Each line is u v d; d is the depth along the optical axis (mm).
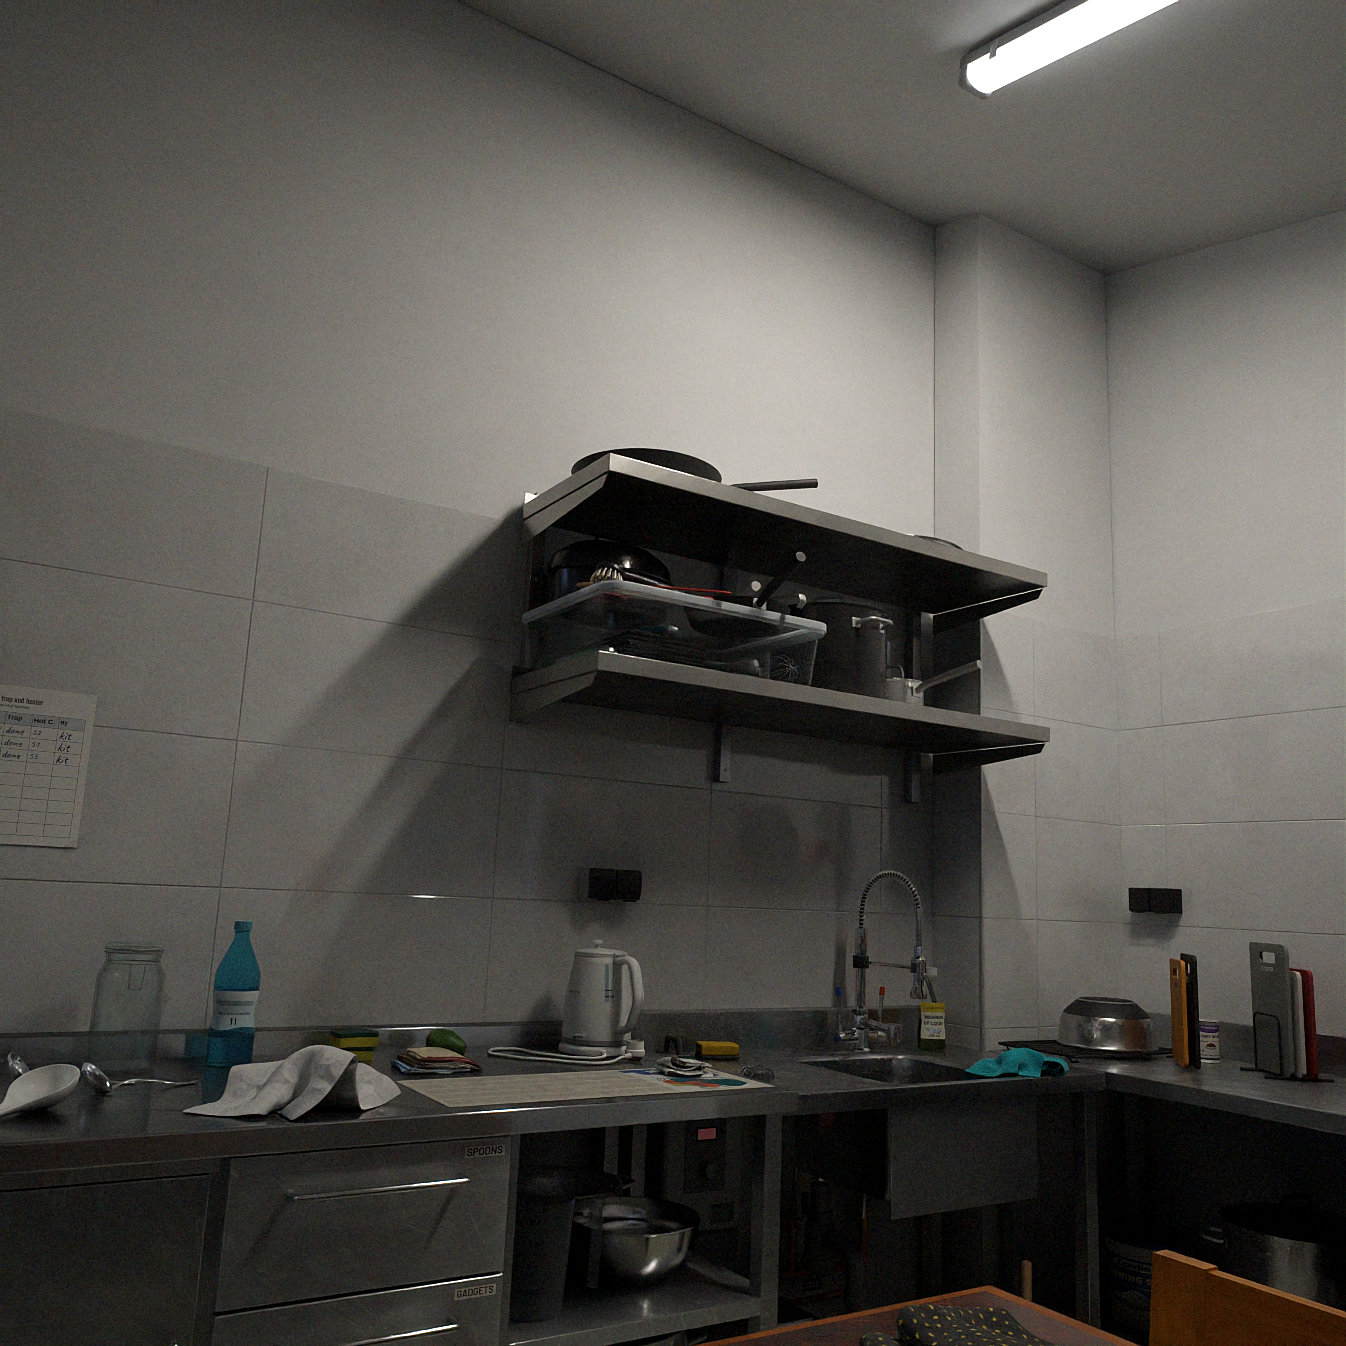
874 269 3599
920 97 3010
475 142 2875
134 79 2441
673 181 3205
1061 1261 3205
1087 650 3617
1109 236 3641
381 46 2768
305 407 2550
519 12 2903
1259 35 2552
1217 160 3095
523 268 2903
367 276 2671
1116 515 3769
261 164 2568
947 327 3660
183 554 2366
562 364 2929
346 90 2703
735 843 3021
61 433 2271
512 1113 1849
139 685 2288
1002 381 3570
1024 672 3442
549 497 2645
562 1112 1896
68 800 2190
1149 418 3711
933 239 3769
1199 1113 3251
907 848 3350
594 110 3089
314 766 2454
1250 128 2920
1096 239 3676
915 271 3701
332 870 2446
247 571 2431
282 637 2453
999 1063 2729
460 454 2741
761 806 3083
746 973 2987
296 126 2624
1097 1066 2906
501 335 2844
